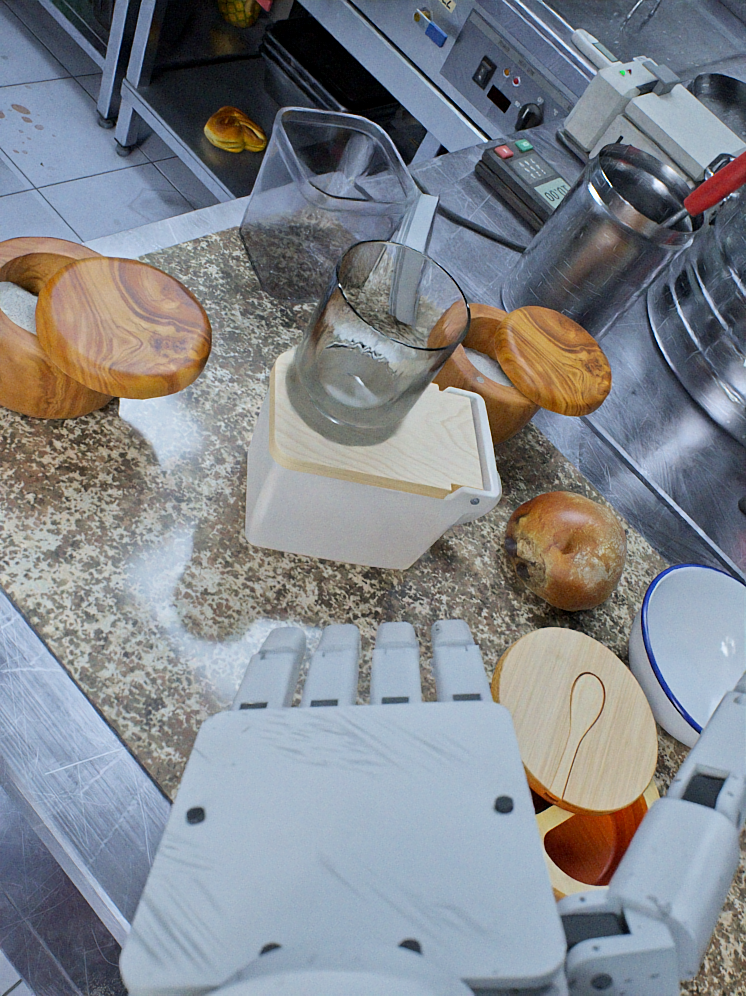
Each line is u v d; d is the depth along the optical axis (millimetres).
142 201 2071
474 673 250
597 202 747
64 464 565
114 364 508
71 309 517
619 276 778
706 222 921
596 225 756
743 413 883
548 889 157
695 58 1493
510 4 1307
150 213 2060
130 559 548
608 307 810
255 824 178
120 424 599
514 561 673
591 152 1097
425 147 1538
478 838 171
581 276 788
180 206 2117
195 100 2039
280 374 534
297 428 516
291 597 582
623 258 762
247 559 583
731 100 1396
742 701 223
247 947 149
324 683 249
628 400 873
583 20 1370
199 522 583
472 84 1413
